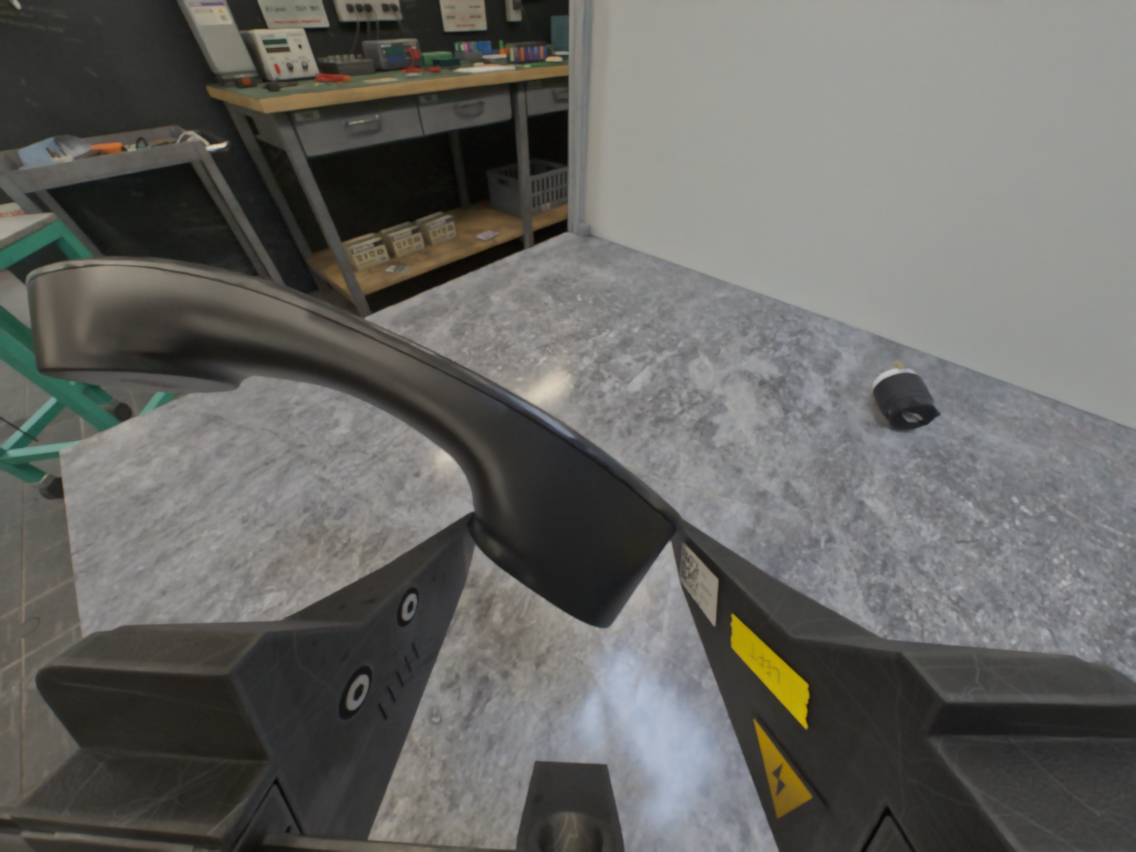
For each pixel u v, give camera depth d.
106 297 0.104
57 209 1.270
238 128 1.476
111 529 0.294
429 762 0.199
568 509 0.096
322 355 0.107
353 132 1.273
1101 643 0.229
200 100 1.409
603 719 0.210
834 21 0.343
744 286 0.537
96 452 0.348
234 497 0.313
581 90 0.532
